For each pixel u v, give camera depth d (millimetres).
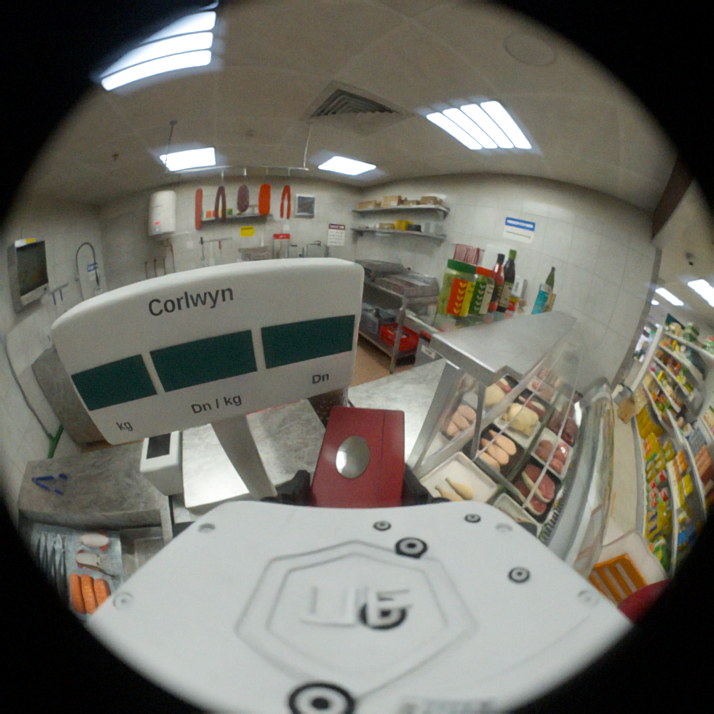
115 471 292
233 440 185
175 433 356
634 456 1126
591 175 499
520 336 439
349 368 205
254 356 147
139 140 404
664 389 925
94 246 1065
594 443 674
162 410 120
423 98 569
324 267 145
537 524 430
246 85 389
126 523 231
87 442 783
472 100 462
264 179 2196
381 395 757
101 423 85
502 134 663
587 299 1015
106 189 701
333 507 103
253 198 2276
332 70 388
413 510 57
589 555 305
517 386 934
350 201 3016
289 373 171
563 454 656
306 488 113
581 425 825
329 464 125
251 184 2146
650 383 1473
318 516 54
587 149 318
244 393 157
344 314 172
